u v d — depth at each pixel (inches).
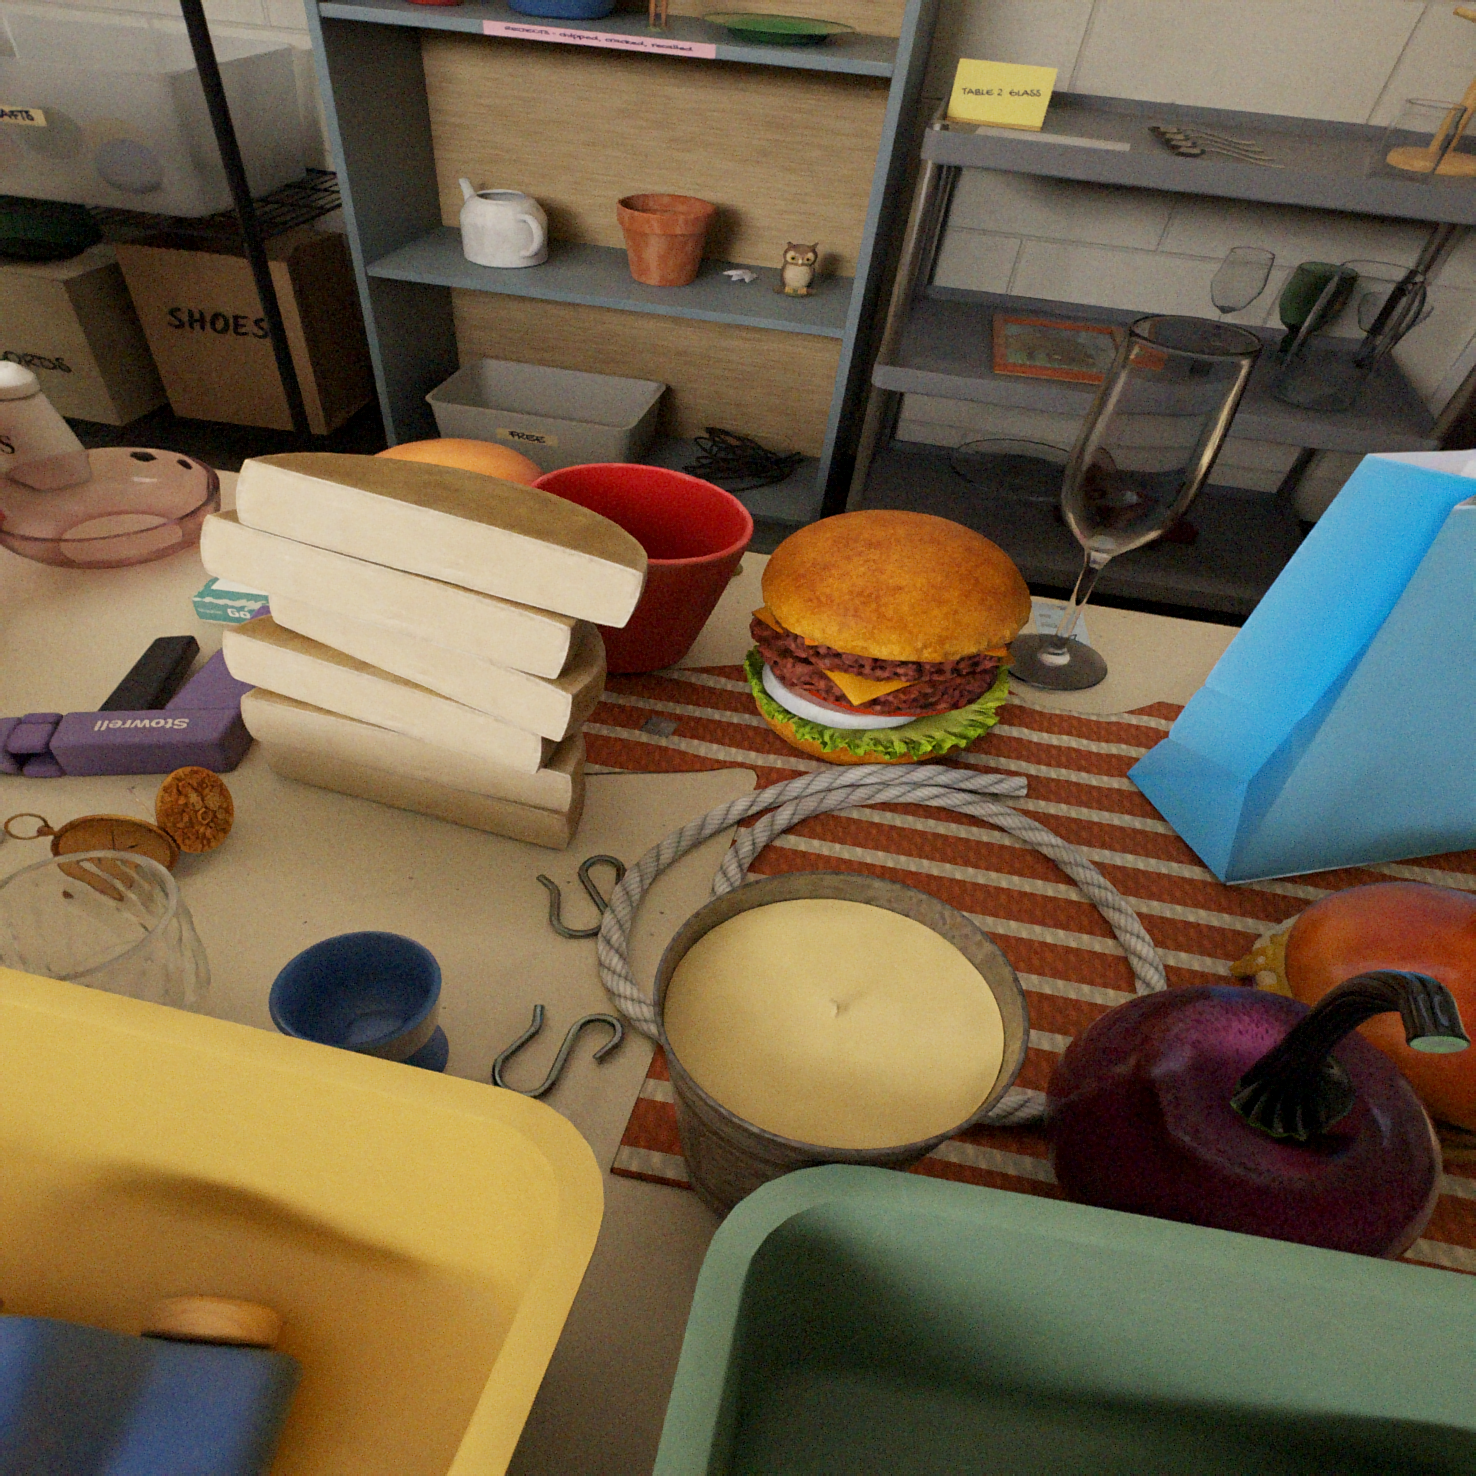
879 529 17.57
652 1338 12.08
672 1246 12.89
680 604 19.74
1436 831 18.16
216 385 74.18
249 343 71.10
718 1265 8.31
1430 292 65.69
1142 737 21.08
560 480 20.79
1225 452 76.42
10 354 72.53
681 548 22.29
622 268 69.74
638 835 18.20
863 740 18.68
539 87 66.48
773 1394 11.56
